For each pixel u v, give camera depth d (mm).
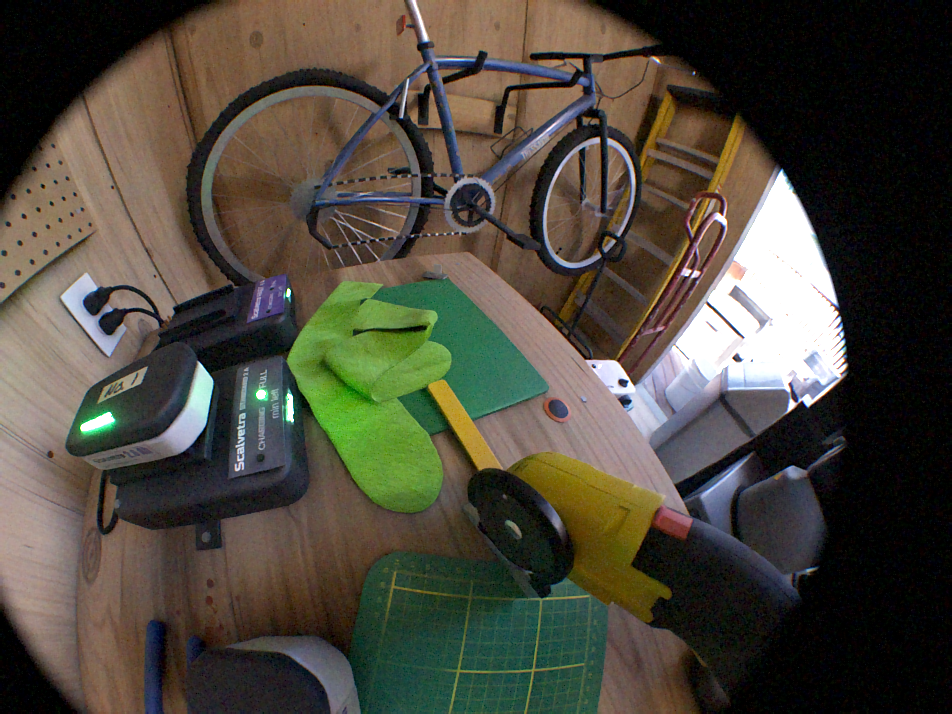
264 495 143
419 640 119
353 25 264
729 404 538
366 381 213
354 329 275
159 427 105
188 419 123
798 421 120
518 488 99
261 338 240
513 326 289
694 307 815
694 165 415
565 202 954
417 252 1054
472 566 145
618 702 70
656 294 882
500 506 122
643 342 1223
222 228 684
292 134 532
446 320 286
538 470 115
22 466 84
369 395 208
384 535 162
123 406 104
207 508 137
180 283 442
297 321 302
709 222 336
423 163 493
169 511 127
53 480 118
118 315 219
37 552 74
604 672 89
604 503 81
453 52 376
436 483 181
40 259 90
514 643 112
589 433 202
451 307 302
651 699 62
